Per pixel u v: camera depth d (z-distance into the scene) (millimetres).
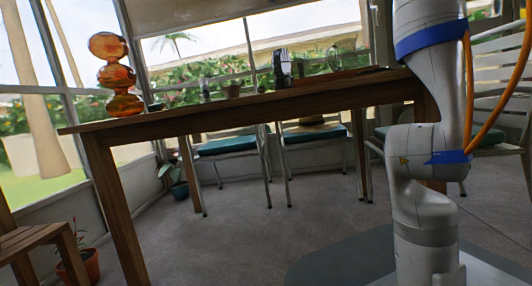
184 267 1094
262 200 1685
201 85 1450
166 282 1015
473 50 1049
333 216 1317
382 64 1850
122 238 908
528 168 815
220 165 2204
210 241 1274
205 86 1452
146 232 1498
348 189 1629
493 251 887
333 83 678
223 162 2195
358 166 1399
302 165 2123
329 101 745
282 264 1006
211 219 1526
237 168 2193
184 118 806
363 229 1154
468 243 552
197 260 1130
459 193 1336
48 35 1299
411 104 838
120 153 1738
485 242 938
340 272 529
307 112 759
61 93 1329
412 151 340
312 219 1322
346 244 620
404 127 366
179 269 1086
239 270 1014
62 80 1342
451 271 361
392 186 370
